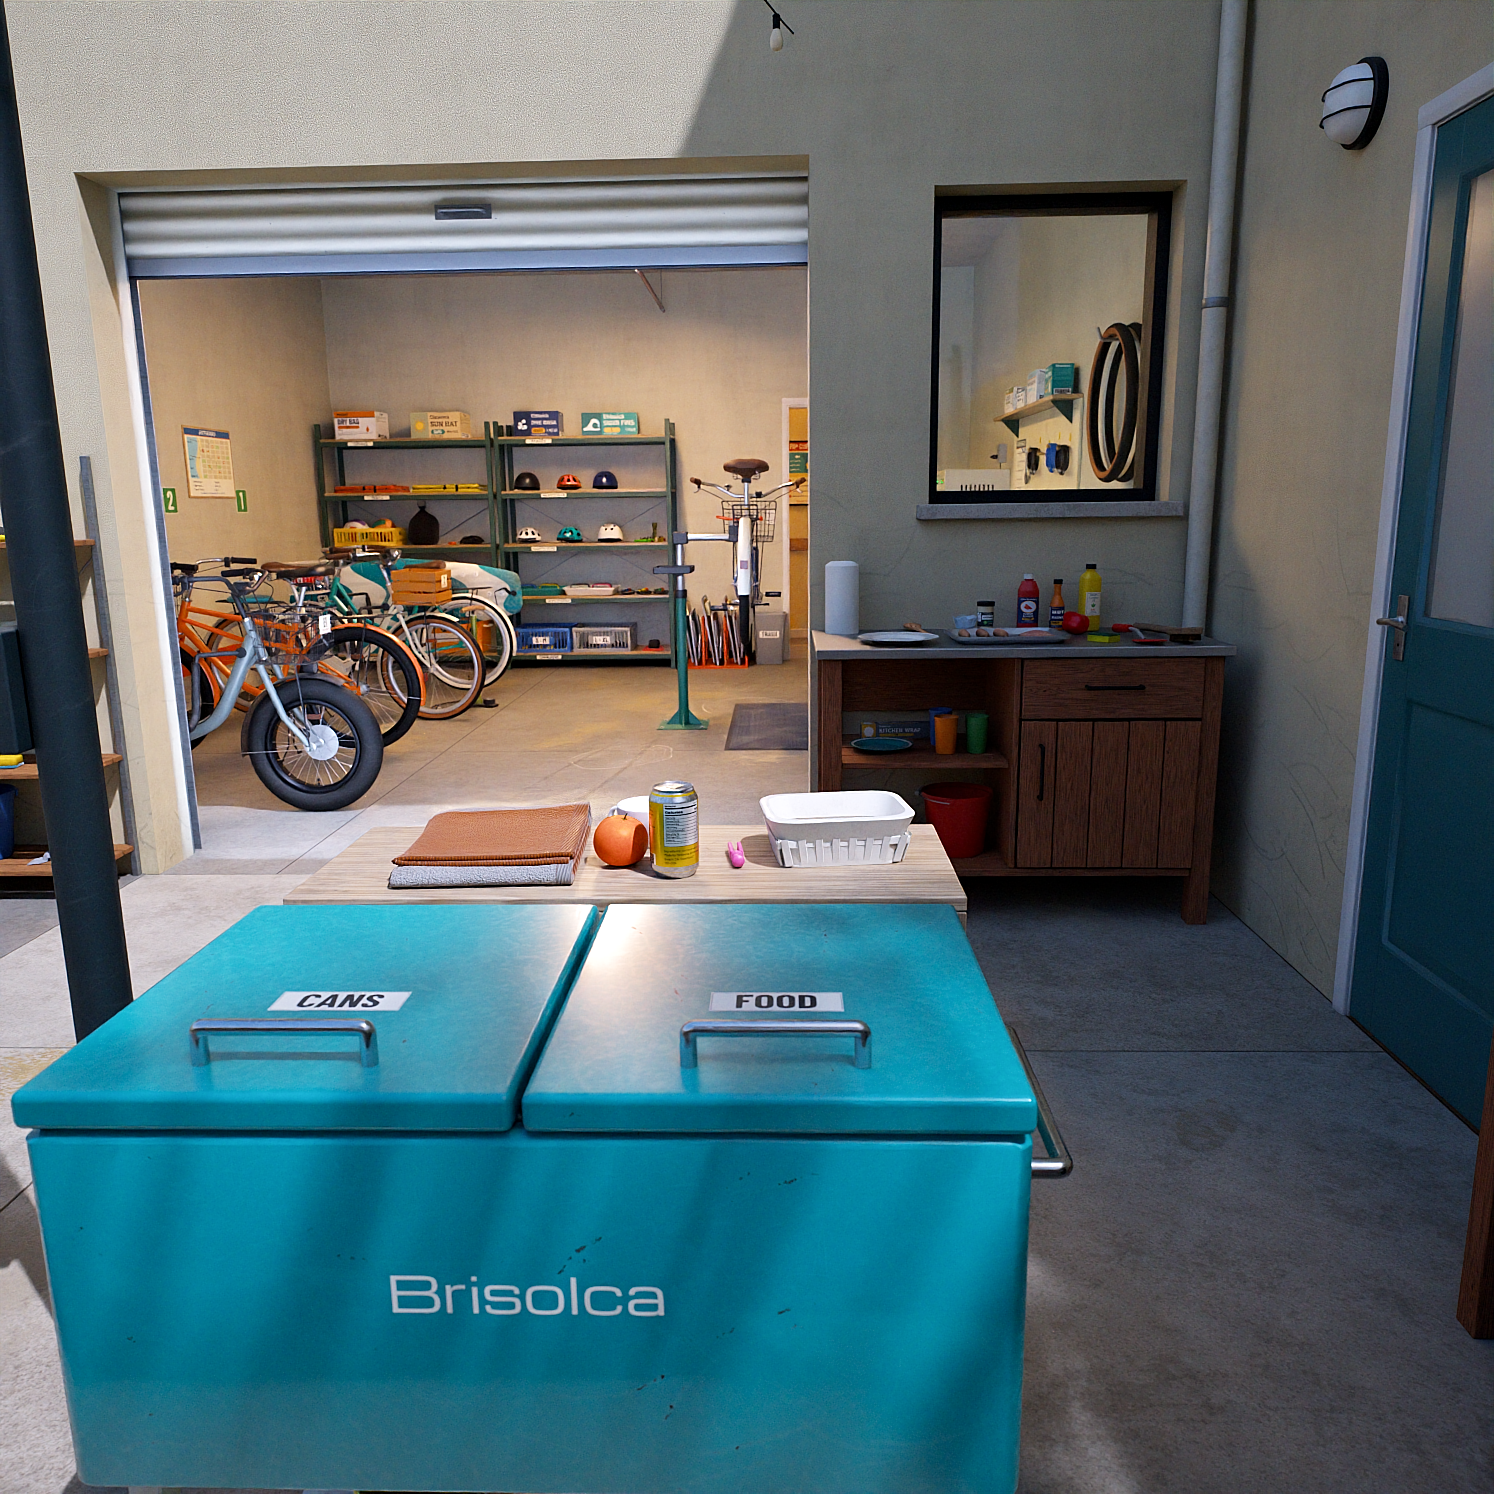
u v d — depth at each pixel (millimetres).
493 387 9506
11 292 1307
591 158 3695
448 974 1113
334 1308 926
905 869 1557
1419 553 2609
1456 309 2483
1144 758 3482
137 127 3721
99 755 1451
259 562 8255
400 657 6056
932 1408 927
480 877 1501
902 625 3967
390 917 1271
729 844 1635
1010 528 3888
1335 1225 2105
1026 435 7169
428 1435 948
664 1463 946
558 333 9402
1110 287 5388
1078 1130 2434
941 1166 883
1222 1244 2056
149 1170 906
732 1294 912
